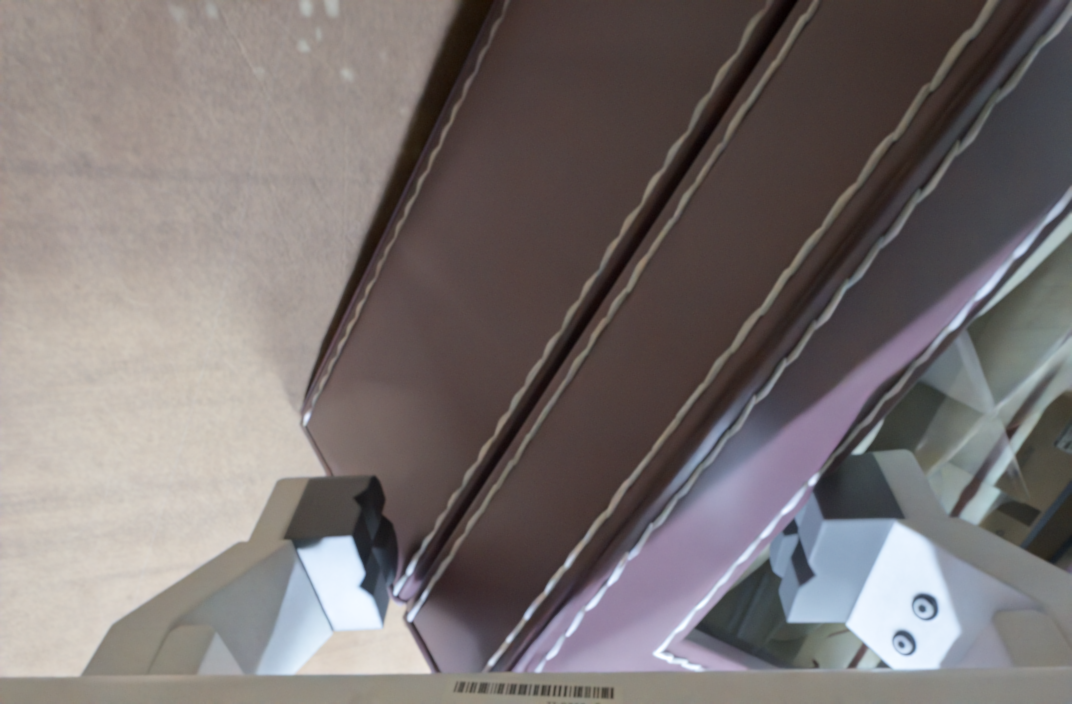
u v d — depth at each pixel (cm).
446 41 11.7
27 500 14.0
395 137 12.3
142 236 11.8
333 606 9.6
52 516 14.4
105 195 11.2
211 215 12.0
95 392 13.2
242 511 16.2
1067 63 5.7
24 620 15.8
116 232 11.6
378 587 9.6
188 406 14.0
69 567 15.4
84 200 11.1
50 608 15.9
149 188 11.4
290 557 8.6
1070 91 5.9
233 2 10.3
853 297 6.5
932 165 5.8
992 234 6.7
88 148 10.7
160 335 12.9
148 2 9.9
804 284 6.3
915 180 5.9
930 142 5.7
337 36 11.1
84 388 13.0
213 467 15.2
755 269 6.7
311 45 11.0
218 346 13.5
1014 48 5.4
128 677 6.2
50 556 15.0
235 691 5.8
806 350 6.7
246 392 14.3
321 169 12.2
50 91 10.1
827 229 6.3
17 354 12.2
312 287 13.5
